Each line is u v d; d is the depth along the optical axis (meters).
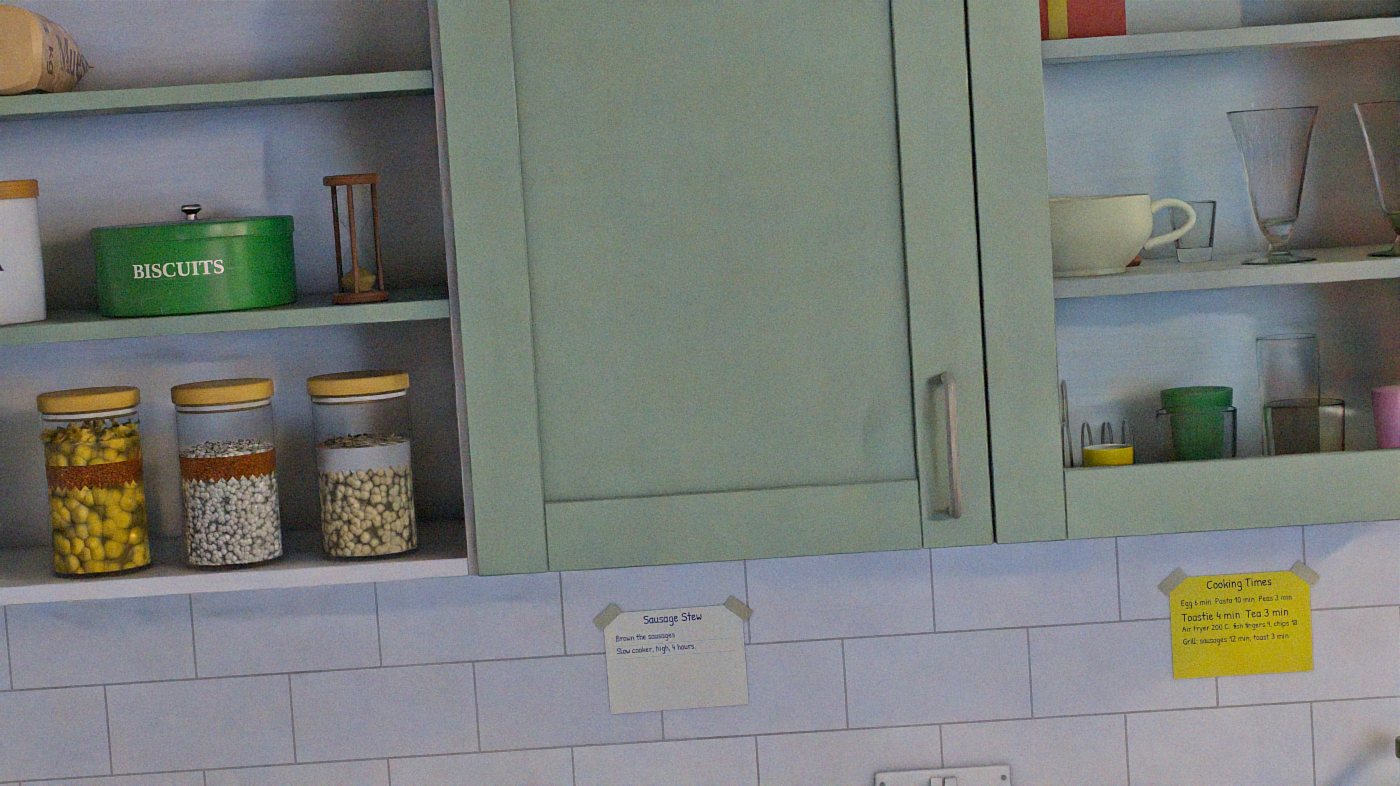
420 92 2.791
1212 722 2.995
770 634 2.989
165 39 2.932
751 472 2.663
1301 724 2.994
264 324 2.665
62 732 3.005
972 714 2.996
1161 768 3.000
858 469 2.662
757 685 2.995
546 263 2.646
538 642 2.992
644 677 2.993
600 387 2.656
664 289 2.647
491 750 3.003
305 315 2.664
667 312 2.649
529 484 2.659
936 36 2.616
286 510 2.978
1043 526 2.659
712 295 2.647
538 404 2.658
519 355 2.647
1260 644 2.985
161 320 2.666
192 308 2.680
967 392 2.647
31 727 3.005
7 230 2.692
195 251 2.676
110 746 3.006
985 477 2.655
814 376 2.654
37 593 2.691
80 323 2.666
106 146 2.943
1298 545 2.976
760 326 2.650
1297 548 2.976
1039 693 2.993
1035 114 2.622
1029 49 2.617
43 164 2.945
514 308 2.643
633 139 2.634
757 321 2.649
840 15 2.622
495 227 2.636
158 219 2.949
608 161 2.636
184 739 3.005
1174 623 2.984
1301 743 2.996
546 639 2.992
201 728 3.004
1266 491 2.654
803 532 2.661
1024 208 2.631
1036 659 2.990
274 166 2.943
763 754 3.002
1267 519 2.657
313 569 2.687
